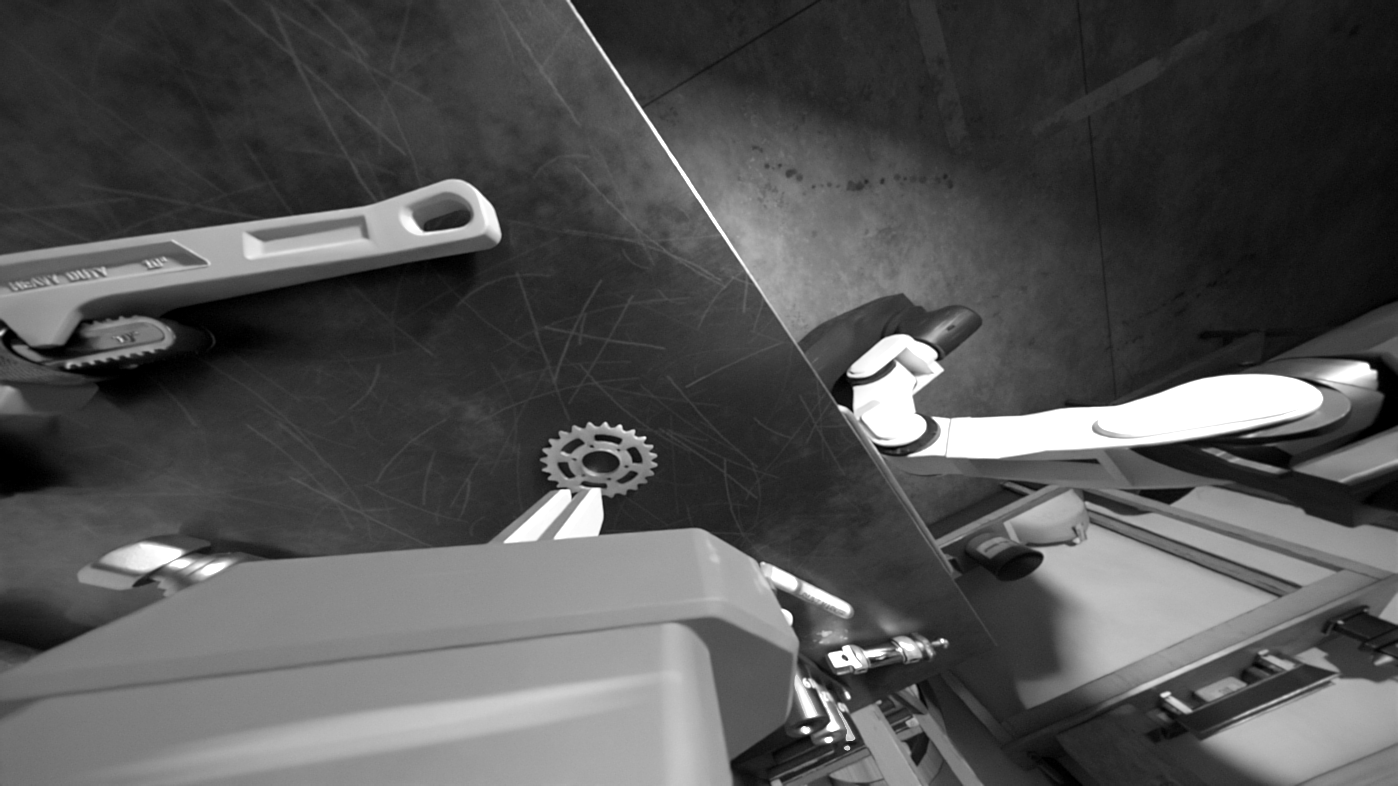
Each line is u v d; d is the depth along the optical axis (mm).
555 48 114
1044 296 1171
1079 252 1119
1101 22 843
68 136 104
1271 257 1271
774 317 170
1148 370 1425
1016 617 1151
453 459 173
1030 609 1151
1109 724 718
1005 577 1184
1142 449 395
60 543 157
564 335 156
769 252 947
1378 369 286
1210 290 1290
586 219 137
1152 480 408
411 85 112
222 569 160
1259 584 921
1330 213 1229
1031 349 1265
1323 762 690
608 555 57
